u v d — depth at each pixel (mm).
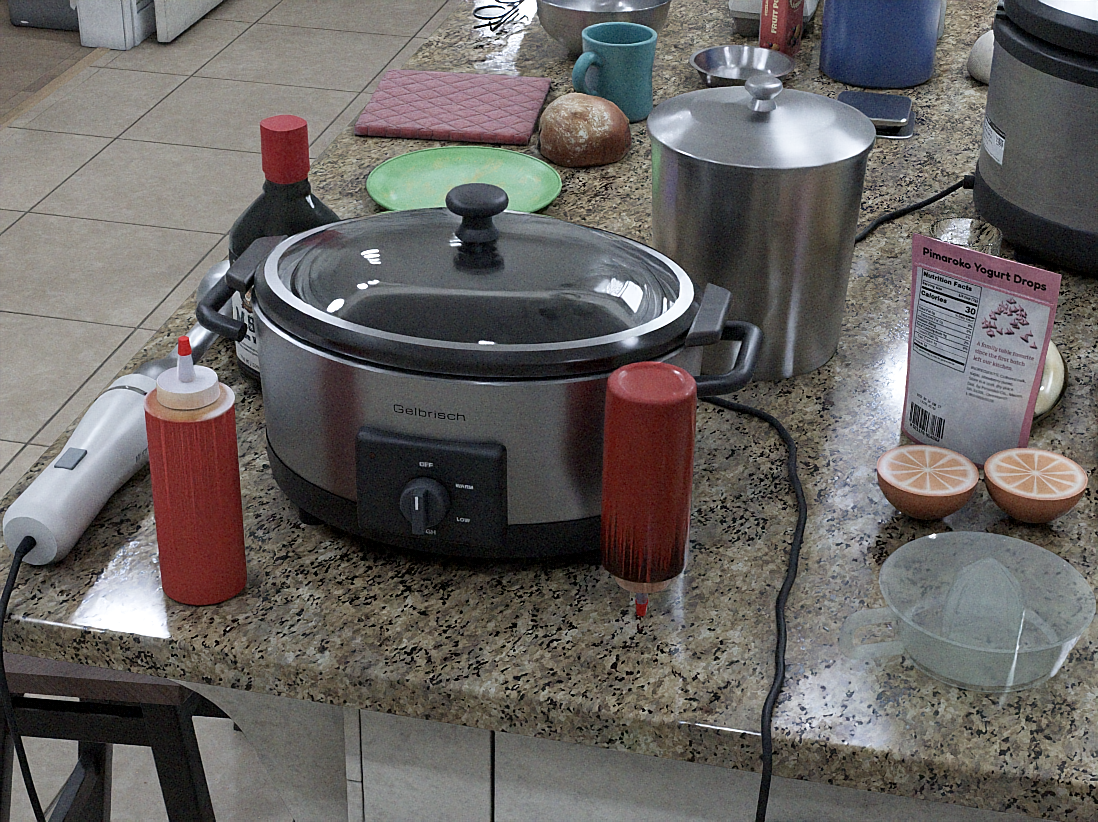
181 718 1774
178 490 1266
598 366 1277
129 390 1456
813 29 2435
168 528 1286
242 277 1368
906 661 1270
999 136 1812
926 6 2205
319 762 1388
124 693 1709
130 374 1480
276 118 1499
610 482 1243
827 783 1207
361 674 1252
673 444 1218
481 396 1269
